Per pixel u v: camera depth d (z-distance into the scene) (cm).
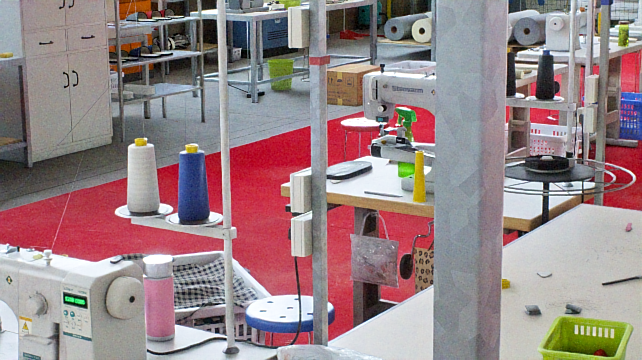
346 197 423.6
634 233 373.9
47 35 860.7
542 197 390.3
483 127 55.6
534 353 276.1
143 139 286.1
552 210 401.5
